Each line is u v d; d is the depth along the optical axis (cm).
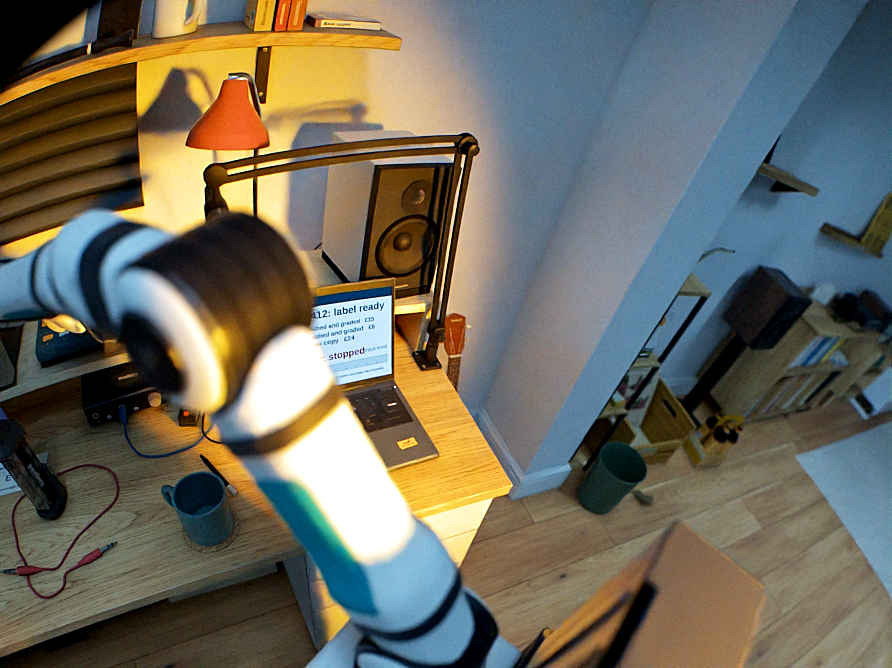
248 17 44.0
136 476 73.8
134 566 67.5
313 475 29.9
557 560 183.9
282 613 143.9
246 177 53.2
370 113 76.9
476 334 152.8
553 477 189.7
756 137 81.0
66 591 61.8
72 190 55.5
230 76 45.9
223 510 68.6
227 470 80.0
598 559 190.0
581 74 84.9
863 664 212.3
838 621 219.5
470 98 82.4
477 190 105.4
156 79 49.6
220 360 22.7
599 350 132.0
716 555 38.5
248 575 142.6
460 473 94.9
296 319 26.0
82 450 72.2
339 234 82.6
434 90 77.7
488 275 132.7
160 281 19.7
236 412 26.2
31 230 55.7
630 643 32.3
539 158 103.5
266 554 75.7
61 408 74.0
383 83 72.0
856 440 313.7
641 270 109.0
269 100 65.0
